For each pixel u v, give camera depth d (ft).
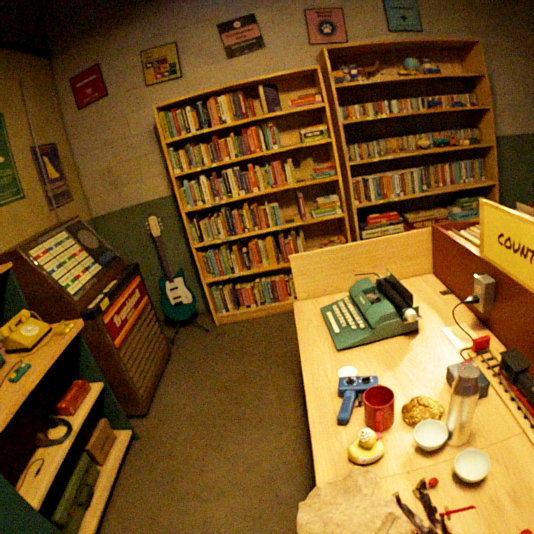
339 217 9.818
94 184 9.528
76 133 8.887
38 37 7.209
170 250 10.367
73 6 7.246
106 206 9.807
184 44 7.971
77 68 8.088
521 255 2.582
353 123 8.743
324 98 7.685
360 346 3.774
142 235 10.178
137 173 9.423
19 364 4.231
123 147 9.109
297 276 4.964
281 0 7.458
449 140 7.914
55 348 4.496
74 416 4.937
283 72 7.447
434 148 8.066
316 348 3.944
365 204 8.481
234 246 9.466
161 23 7.689
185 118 7.992
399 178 8.282
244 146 8.314
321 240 9.666
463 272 3.856
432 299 4.257
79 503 4.330
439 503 1.856
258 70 8.294
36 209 7.276
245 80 7.536
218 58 8.154
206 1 7.461
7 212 6.214
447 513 1.637
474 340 3.037
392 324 3.671
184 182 8.659
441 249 4.415
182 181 9.238
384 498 1.917
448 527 1.664
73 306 5.852
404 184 8.331
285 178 9.398
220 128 8.241
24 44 6.606
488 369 2.794
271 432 6.011
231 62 8.203
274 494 4.746
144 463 5.766
